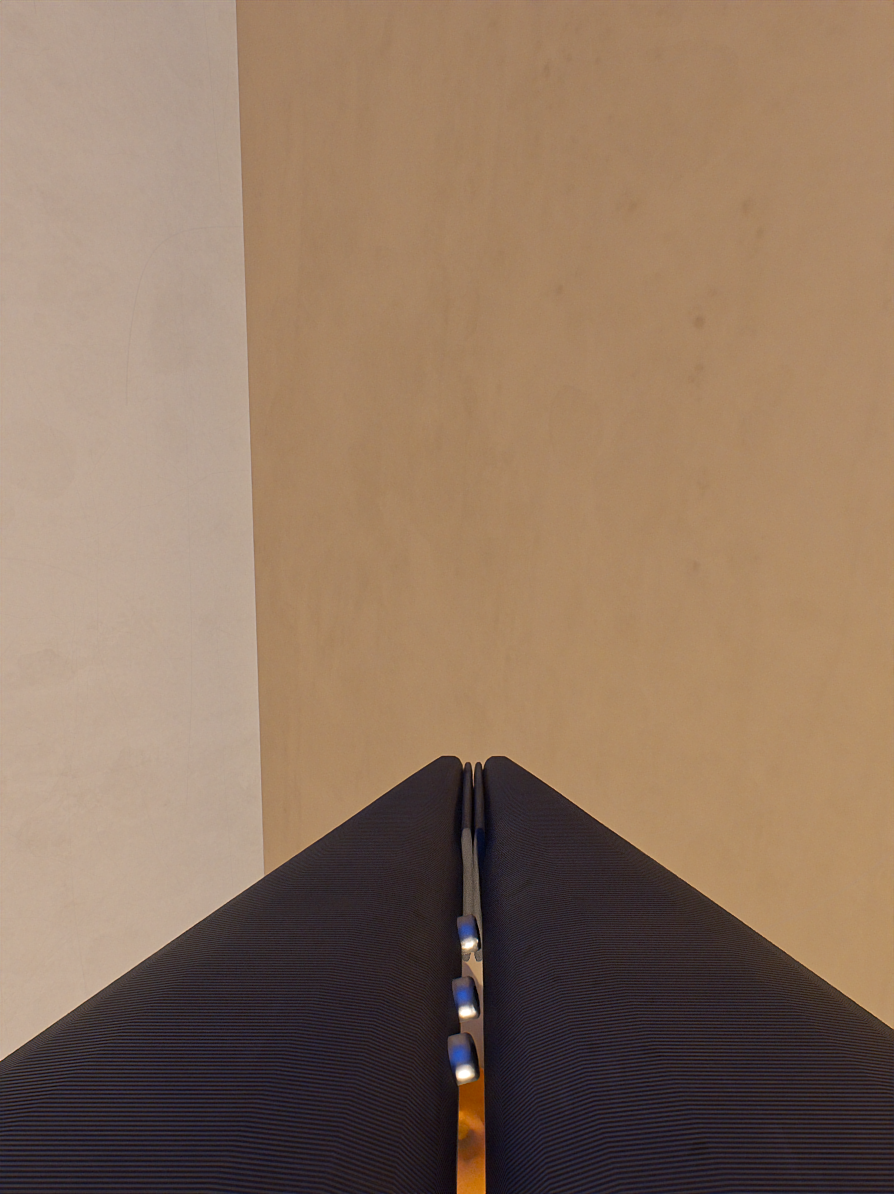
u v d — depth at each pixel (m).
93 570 0.495
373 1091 0.057
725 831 0.307
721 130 0.282
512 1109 0.059
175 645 0.532
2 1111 0.054
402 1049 0.062
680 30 0.288
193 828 0.552
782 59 0.267
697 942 0.074
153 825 0.533
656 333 0.305
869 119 0.252
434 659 0.399
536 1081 0.059
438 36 0.359
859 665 0.270
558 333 0.334
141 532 0.511
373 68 0.386
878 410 0.259
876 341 0.257
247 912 0.079
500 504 0.362
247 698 0.569
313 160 0.420
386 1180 0.051
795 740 0.286
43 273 0.463
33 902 0.490
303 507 0.454
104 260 0.483
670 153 0.295
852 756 0.274
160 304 0.506
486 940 0.085
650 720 0.323
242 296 0.540
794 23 0.263
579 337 0.327
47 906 0.495
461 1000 0.074
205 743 0.552
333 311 0.422
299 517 0.457
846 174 0.258
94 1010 0.065
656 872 0.088
